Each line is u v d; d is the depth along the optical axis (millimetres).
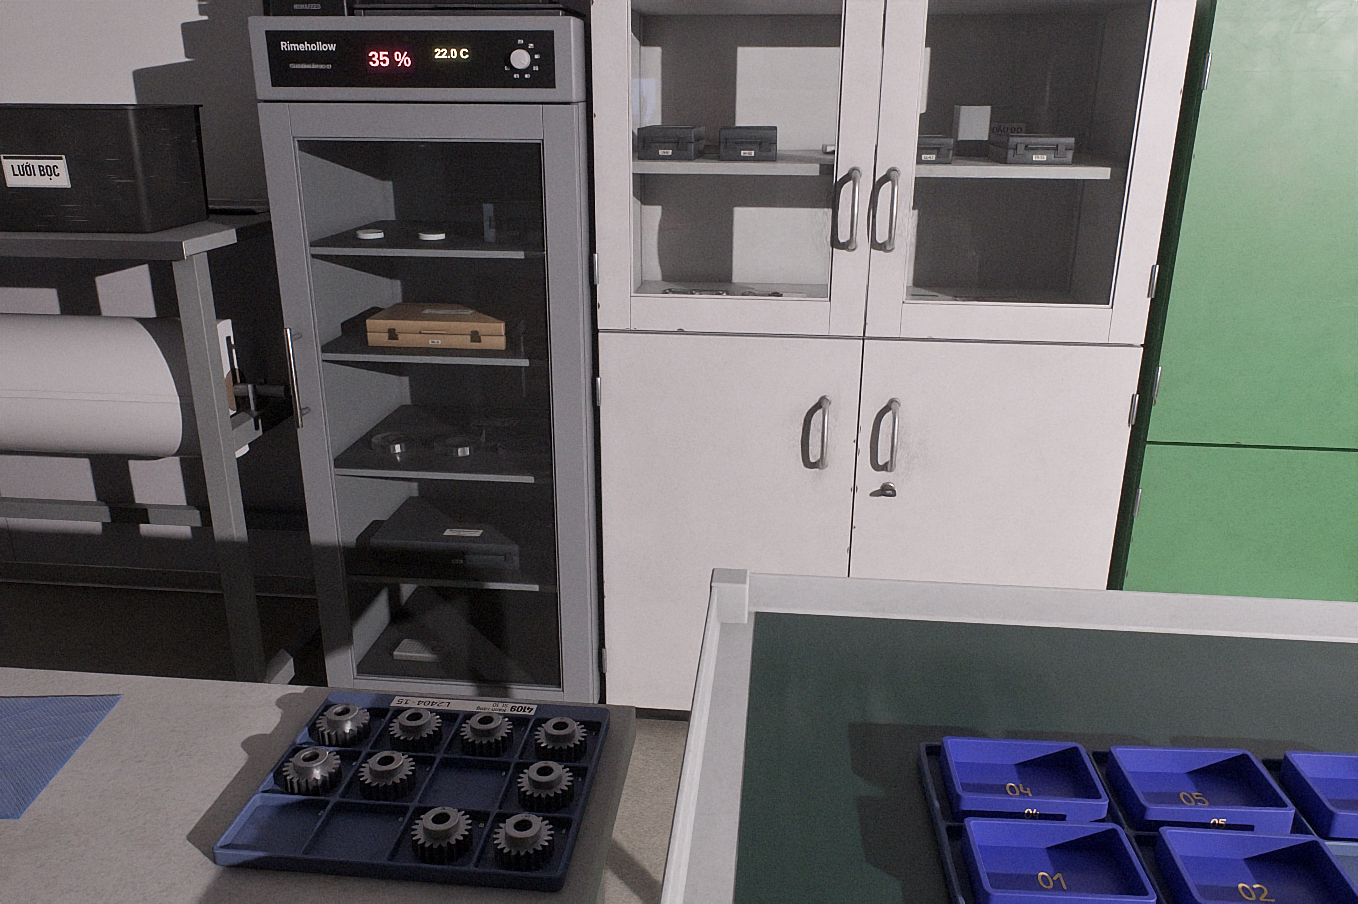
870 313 1669
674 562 1848
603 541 1849
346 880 555
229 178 2097
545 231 1622
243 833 585
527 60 1523
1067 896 425
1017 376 1678
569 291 1645
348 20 1545
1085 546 1760
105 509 2388
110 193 1694
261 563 2468
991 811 487
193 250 1668
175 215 1785
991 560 1786
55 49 2048
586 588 1814
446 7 1617
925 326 1667
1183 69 1508
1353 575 1729
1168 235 1623
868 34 1535
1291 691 605
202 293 1698
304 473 1797
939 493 1756
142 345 1835
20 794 620
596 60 1586
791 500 1787
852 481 1765
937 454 1734
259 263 2226
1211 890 446
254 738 676
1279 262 1581
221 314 2273
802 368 1710
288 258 1674
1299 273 1583
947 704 591
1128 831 477
